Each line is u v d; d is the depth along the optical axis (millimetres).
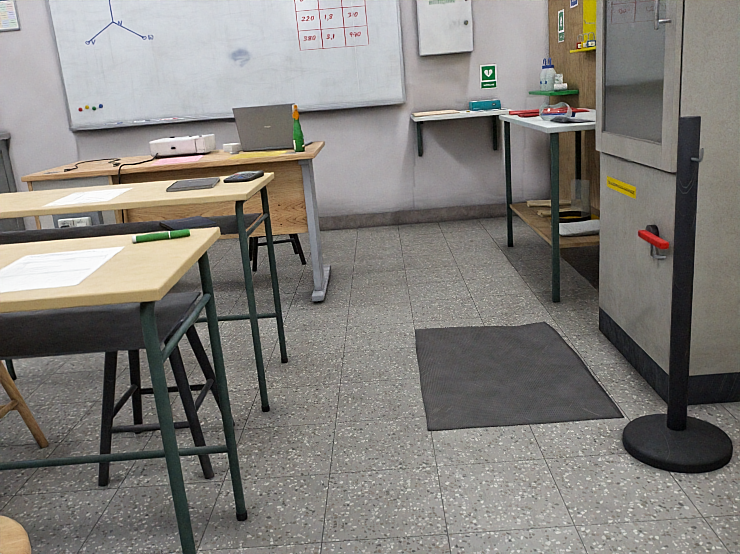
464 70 4891
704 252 2007
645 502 1686
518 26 4810
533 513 1680
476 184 5109
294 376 2601
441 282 3638
